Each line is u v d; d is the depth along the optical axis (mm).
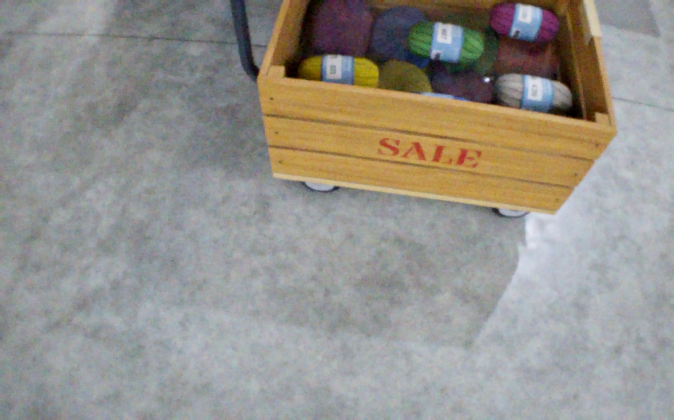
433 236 1137
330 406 963
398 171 967
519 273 1102
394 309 1058
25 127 1244
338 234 1132
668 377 995
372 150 920
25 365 963
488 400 975
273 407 958
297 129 894
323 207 1162
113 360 983
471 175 945
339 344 1021
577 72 955
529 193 970
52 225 1116
